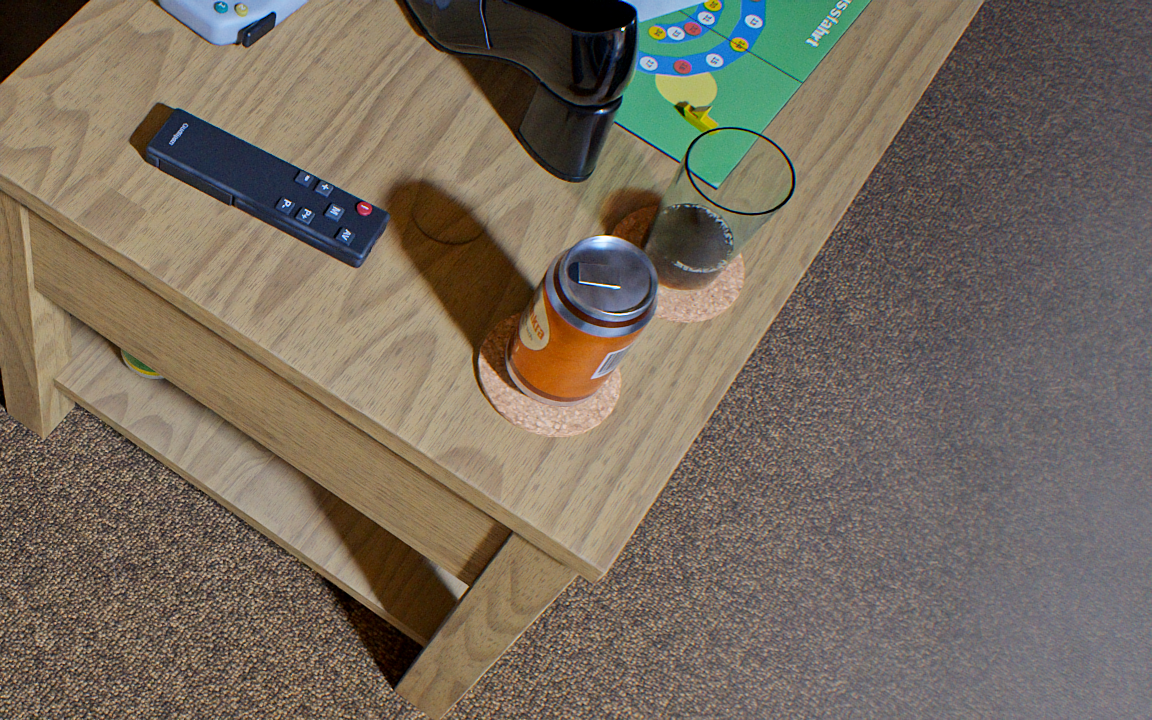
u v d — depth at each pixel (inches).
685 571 50.42
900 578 50.54
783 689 48.54
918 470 52.54
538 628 49.29
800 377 54.21
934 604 50.13
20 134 36.86
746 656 49.04
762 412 53.47
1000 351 55.01
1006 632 49.72
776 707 48.24
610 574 50.29
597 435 33.31
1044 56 62.00
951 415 53.65
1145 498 52.27
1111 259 57.15
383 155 36.89
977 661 49.20
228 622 49.06
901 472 52.48
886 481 52.29
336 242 34.71
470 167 36.79
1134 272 56.90
